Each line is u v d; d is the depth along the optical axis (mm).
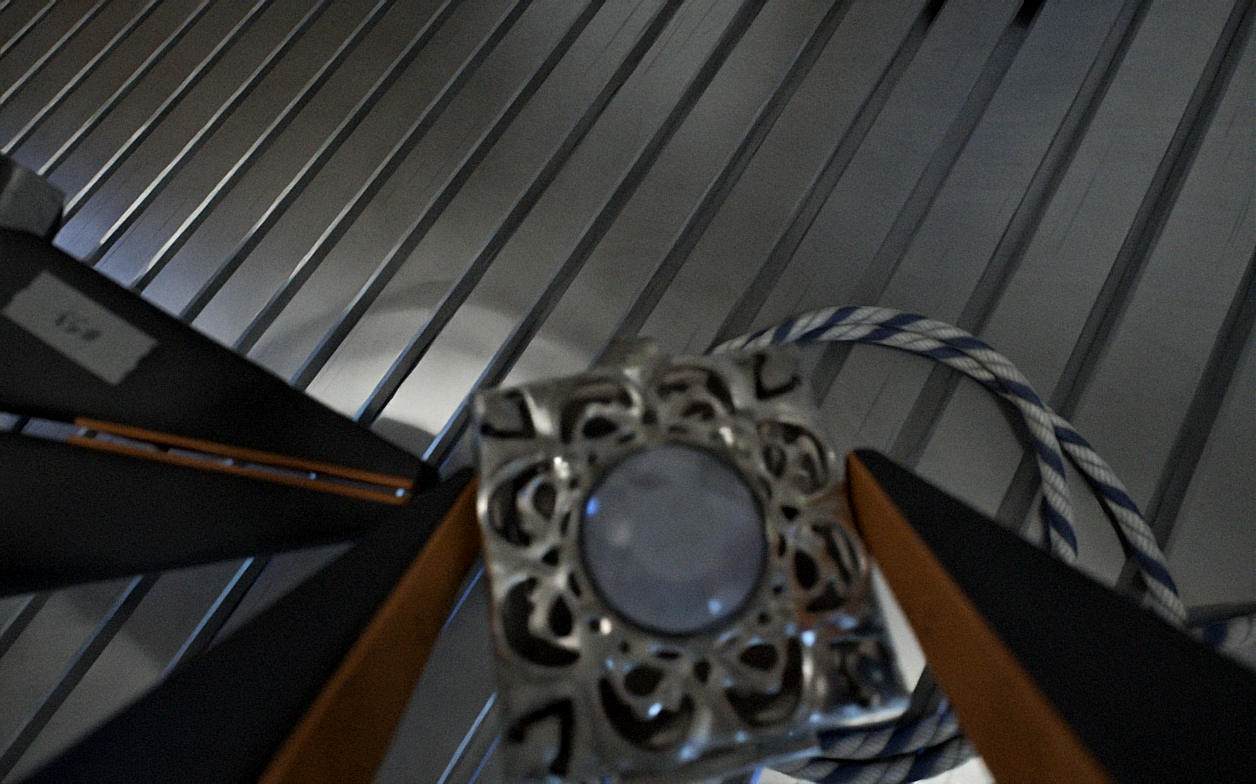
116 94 351
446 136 298
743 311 254
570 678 76
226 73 340
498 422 89
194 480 92
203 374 98
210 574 240
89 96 353
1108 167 237
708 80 298
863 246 242
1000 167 244
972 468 208
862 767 180
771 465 112
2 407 97
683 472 83
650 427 89
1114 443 203
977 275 230
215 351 99
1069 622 53
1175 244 222
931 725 179
